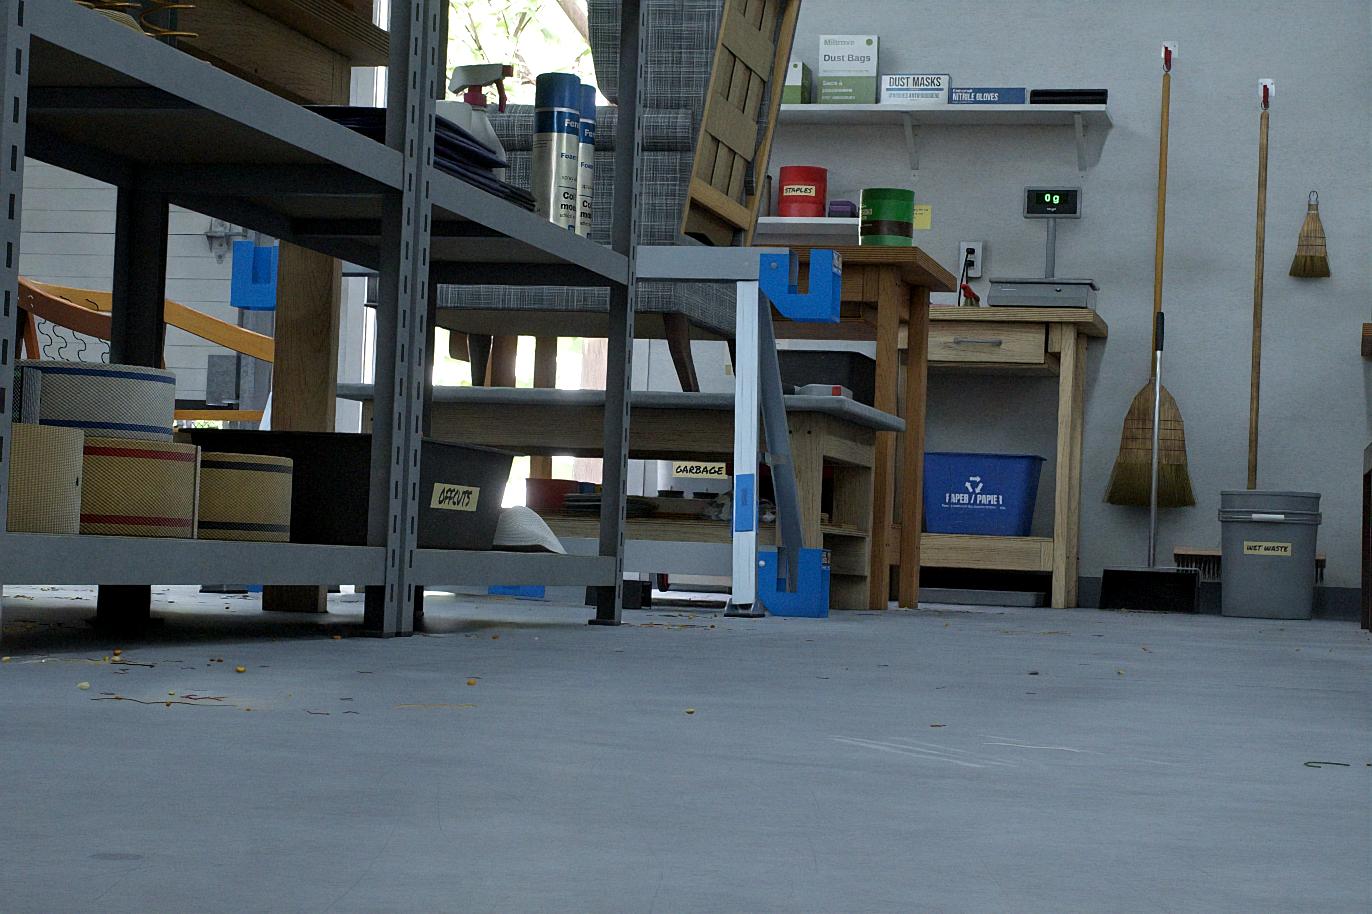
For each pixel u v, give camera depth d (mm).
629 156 4119
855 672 2652
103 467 2581
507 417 6036
